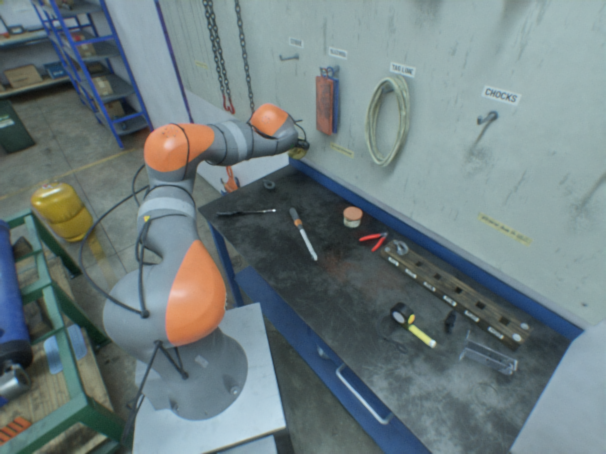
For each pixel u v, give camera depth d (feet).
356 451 4.705
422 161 3.228
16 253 5.223
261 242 4.167
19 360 3.628
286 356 5.831
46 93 17.297
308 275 3.730
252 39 4.475
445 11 2.404
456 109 2.702
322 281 3.657
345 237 4.165
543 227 2.601
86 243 8.295
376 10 2.834
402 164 3.450
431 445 2.445
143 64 9.557
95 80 11.194
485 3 2.184
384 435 3.968
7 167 11.461
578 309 2.691
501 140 2.537
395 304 3.192
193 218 2.473
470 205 3.038
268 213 4.594
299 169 5.367
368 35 3.018
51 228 7.917
